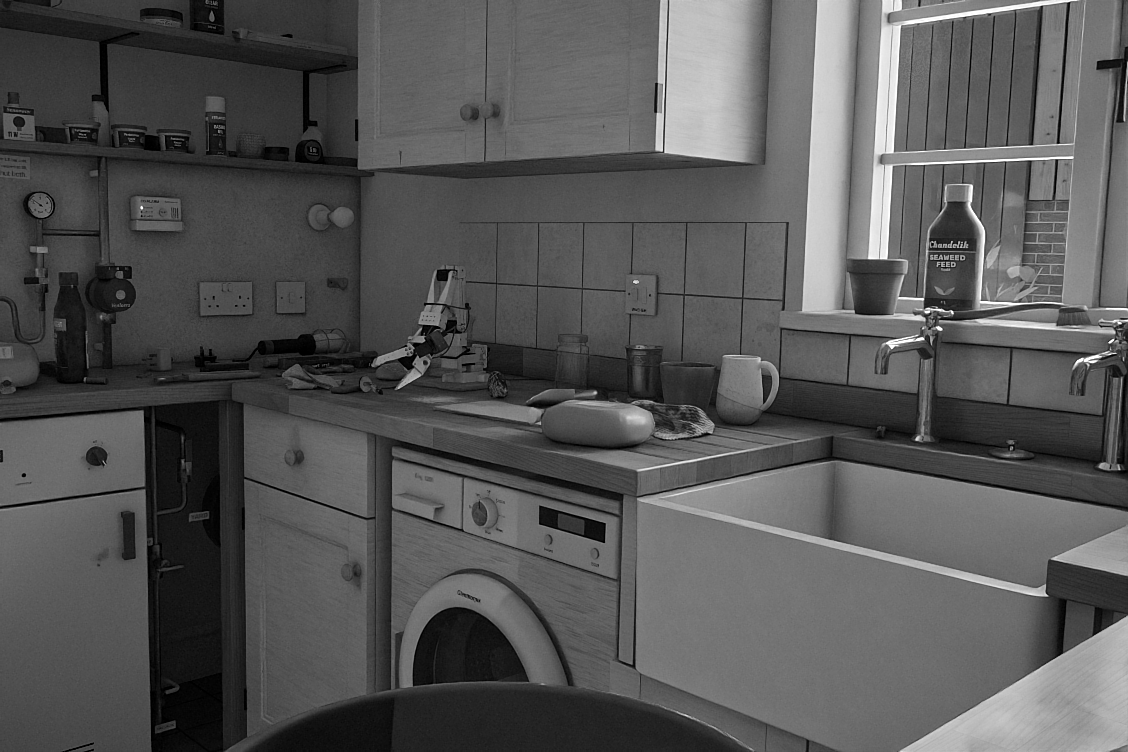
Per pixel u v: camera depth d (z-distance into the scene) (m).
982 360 1.834
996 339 1.792
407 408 2.096
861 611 1.305
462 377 2.436
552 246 2.562
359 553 2.126
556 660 1.772
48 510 2.202
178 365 2.725
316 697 2.295
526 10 2.133
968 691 1.215
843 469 1.881
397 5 2.430
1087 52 1.823
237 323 2.902
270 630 2.419
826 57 2.061
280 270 2.974
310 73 3.176
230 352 2.896
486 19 2.207
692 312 2.274
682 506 1.520
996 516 1.691
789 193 2.094
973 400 1.852
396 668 2.076
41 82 2.674
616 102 1.979
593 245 2.466
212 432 3.076
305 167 2.916
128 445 2.302
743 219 2.175
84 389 2.255
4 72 2.614
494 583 1.864
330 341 2.962
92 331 2.642
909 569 1.255
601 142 2.000
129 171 2.665
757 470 1.763
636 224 2.369
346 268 3.117
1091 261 1.840
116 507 2.298
